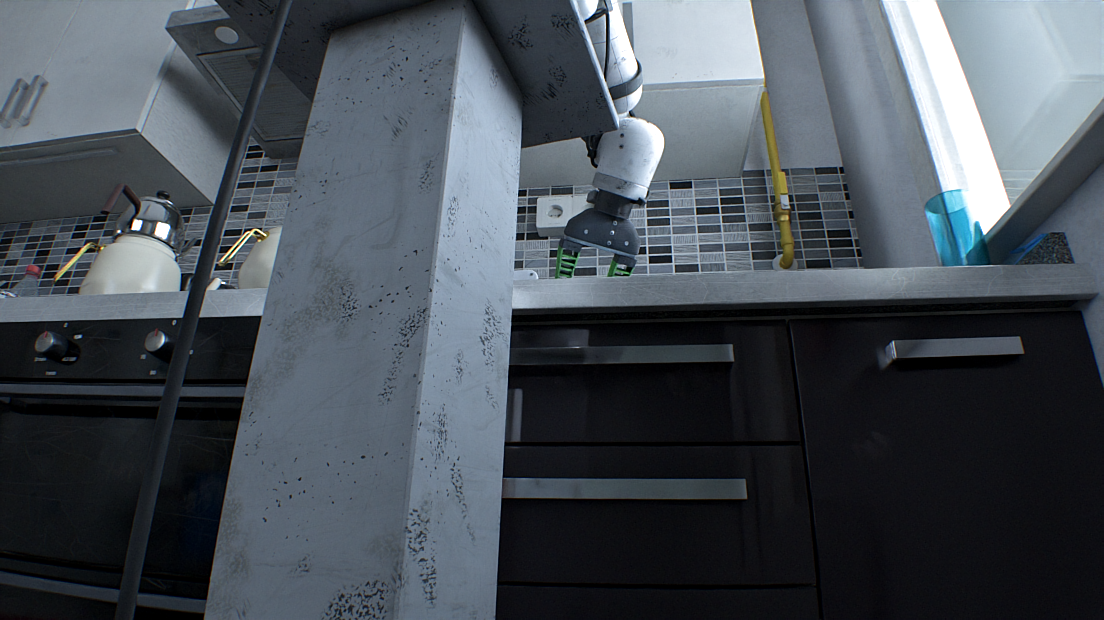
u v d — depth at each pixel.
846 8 1.390
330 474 0.276
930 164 1.110
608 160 0.865
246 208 1.649
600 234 0.895
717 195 1.493
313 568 0.260
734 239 1.439
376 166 0.345
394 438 0.273
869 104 1.297
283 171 1.686
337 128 0.368
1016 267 0.660
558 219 1.468
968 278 0.662
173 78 1.494
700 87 1.242
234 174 0.238
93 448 0.695
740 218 1.460
